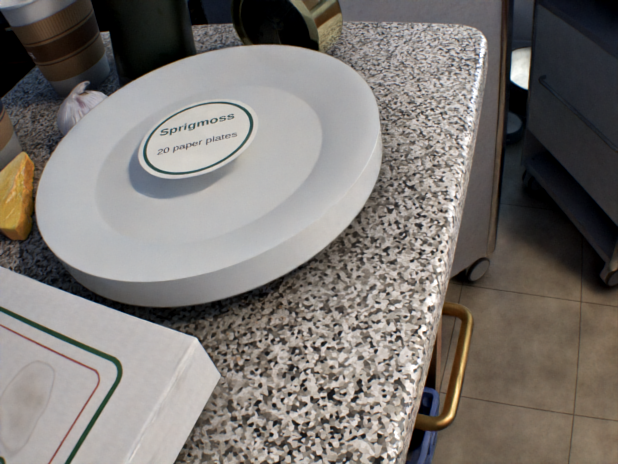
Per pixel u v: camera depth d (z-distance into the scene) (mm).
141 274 268
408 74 417
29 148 453
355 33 478
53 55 460
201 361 238
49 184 338
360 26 486
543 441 1042
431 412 808
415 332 263
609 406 1056
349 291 288
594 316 1212
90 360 232
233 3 433
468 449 1068
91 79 497
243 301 295
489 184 1120
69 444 204
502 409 1112
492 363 1191
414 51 440
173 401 222
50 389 224
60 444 204
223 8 909
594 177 1146
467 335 390
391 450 226
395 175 341
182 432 232
